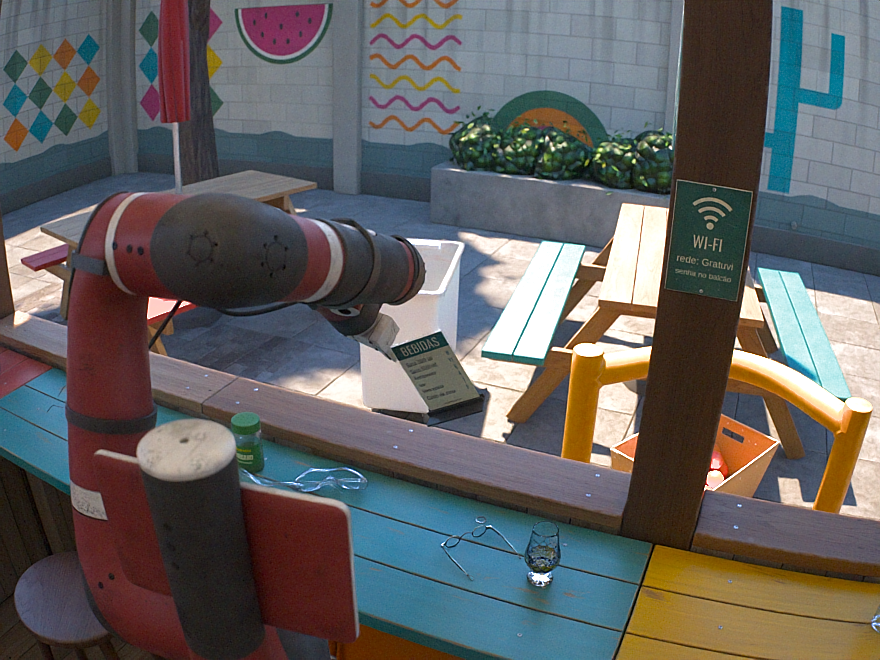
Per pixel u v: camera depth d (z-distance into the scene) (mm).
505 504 1531
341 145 7543
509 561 1363
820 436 3559
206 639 615
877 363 4349
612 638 1176
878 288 5670
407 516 1481
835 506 1745
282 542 614
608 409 3820
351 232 834
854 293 5524
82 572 755
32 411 1762
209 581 588
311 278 745
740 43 1035
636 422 3700
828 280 5779
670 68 6027
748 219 1128
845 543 1293
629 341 4585
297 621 652
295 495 603
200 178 6329
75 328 711
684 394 1280
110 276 699
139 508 642
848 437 1669
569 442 2005
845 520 1361
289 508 600
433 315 3340
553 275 4261
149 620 722
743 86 1059
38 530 2450
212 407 1750
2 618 2162
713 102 1087
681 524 1372
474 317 4864
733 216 1136
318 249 746
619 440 3548
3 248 2139
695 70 1080
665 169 5836
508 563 1358
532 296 3957
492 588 1295
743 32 1027
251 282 662
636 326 4795
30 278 5393
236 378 1886
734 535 1344
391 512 1491
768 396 3252
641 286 3274
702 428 1288
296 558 618
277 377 4044
